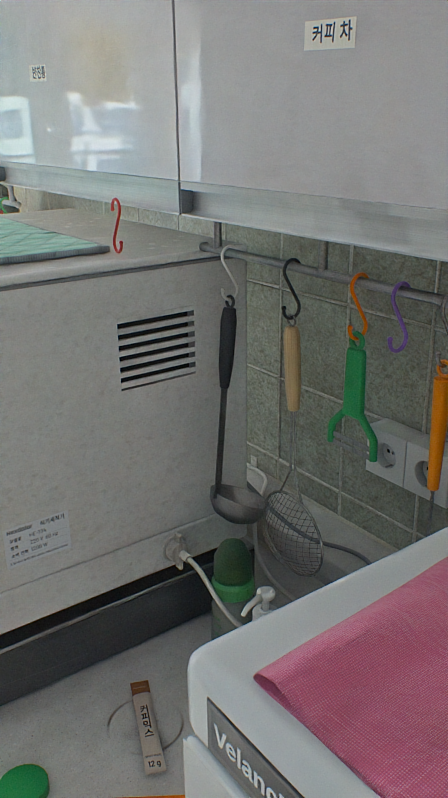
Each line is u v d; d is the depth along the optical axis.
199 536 1.075
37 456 0.882
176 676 0.998
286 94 0.656
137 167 0.894
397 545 1.160
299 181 0.667
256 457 1.429
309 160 0.651
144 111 0.854
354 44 0.581
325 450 1.254
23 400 0.851
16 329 0.822
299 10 0.622
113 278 0.874
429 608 0.444
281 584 1.190
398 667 0.404
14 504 0.882
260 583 1.193
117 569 1.003
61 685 0.985
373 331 1.102
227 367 0.908
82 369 0.885
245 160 0.723
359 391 0.737
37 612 0.946
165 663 1.022
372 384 1.128
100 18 0.888
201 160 0.783
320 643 0.410
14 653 0.931
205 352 0.986
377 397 1.125
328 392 1.215
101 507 0.958
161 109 0.824
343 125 0.610
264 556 1.266
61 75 1.005
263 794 0.380
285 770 0.361
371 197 0.602
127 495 0.977
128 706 0.948
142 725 0.906
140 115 0.862
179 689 0.975
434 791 0.330
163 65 0.802
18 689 0.950
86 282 0.855
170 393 0.971
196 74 0.757
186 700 0.956
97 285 0.865
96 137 0.962
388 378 1.098
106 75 0.906
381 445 1.097
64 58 0.987
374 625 0.424
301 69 0.635
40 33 1.029
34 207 2.059
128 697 0.963
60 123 1.039
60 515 0.924
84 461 0.923
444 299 0.620
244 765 0.391
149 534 1.019
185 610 1.087
